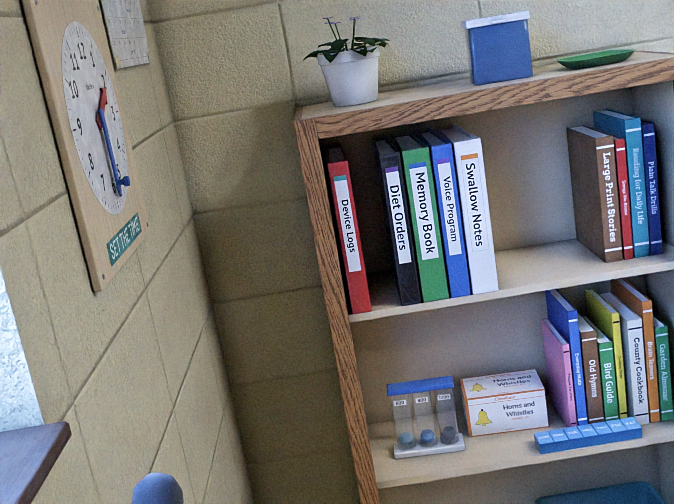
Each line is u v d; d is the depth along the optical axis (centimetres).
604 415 177.8
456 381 195.0
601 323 179.8
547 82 149.1
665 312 180.8
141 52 154.4
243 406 195.7
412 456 178.8
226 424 181.1
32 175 89.9
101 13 131.5
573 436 171.3
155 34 173.8
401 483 171.8
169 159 166.7
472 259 159.9
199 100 177.5
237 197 183.1
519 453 173.4
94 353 100.6
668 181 167.3
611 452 201.0
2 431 81.9
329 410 196.7
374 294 171.8
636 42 177.5
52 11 101.8
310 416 196.9
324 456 199.6
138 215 127.8
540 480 202.3
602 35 176.9
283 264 187.3
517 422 181.9
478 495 202.8
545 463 201.2
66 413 88.3
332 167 154.6
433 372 194.2
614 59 156.1
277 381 194.4
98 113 113.6
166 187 159.2
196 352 161.7
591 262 169.0
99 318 104.8
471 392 183.7
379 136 180.0
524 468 201.3
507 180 183.3
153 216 144.2
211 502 152.7
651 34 177.2
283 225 185.0
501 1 174.5
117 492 100.6
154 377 126.9
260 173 181.9
